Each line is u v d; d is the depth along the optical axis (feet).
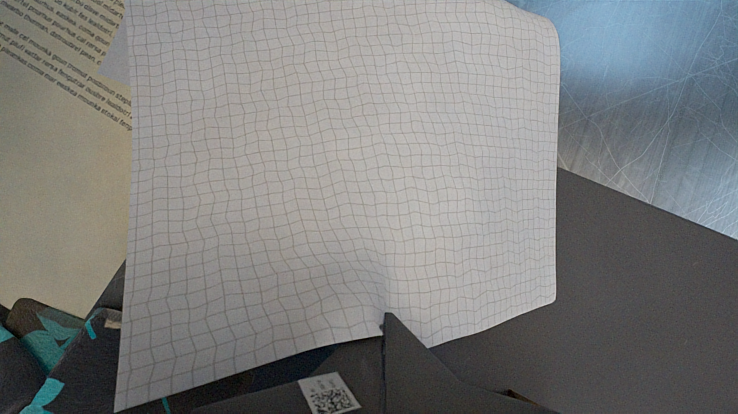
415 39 0.607
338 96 0.560
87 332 0.643
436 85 0.597
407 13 0.614
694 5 0.780
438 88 0.596
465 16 0.628
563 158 0.747
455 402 0.268
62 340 0.675
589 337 0.720
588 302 0.724
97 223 0.702
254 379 0.689
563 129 0.751
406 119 0.561
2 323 0.685
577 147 0.750
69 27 0.723
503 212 0.616
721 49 0.776
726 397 0.723
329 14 0.599
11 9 0.720
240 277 0.404
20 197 0.699
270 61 0.573
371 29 0.600
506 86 0.647
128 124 0.716
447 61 0.612
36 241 0.695
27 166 0.703
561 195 0.735
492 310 0.573
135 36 0.562
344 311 0.374
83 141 0.710
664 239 0.738
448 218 0.542
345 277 0.413
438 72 0.603
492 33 0.638
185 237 0.436
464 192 0.566
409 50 0.601
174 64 0.557
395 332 0.379
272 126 0.537
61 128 0.710
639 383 0.718
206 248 0.429
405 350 0.343
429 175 0.544
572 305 0.722
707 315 0.732
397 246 0.496
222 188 0.485
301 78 0.567
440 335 0.489
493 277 0.583
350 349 0.345
